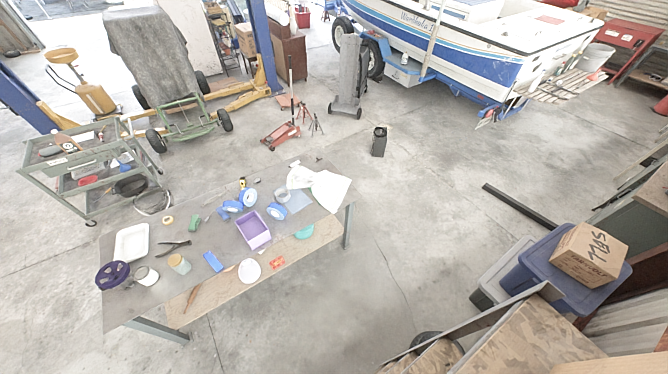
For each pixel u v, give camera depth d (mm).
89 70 4890
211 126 3462
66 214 2705
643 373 271
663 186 1897
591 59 3339
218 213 1734
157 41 3046
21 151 3344
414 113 4095
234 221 1562
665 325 1412
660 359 270
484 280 1922
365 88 4368
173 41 3071
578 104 4358
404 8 3663
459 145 3577
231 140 3567
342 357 1902
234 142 3540
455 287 2261
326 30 6592
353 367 1863
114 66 5021
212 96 4162
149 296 1376
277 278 2288
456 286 2267
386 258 2432
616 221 2009
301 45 4209
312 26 6779
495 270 1976
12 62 5054
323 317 2081
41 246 2457
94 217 2686
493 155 3447
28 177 2024
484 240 2579
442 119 3996
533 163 3354
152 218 1706
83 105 4087
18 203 2790
